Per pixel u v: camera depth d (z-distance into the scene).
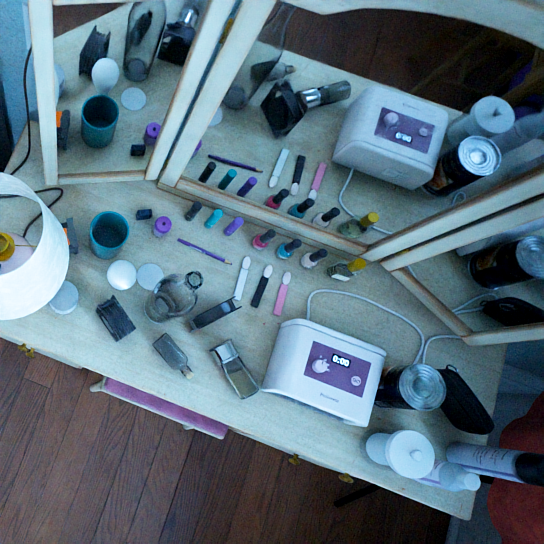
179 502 1.697
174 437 1.738
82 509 1.689
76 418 1.747
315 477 1.718
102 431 1.739
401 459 0.908
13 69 1.023
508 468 0.863
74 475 1.710
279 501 1.702
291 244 1.019
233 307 0.984
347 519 1.693
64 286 1.014
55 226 0.862
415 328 1.052
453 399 0.971
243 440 1.739
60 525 1.678
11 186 0.895
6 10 0.860
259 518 1.690
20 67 1.006
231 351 0.992
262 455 1.730
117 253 1.047
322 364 0.935
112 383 1.329
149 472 1.715
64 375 1.776
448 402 0.986
